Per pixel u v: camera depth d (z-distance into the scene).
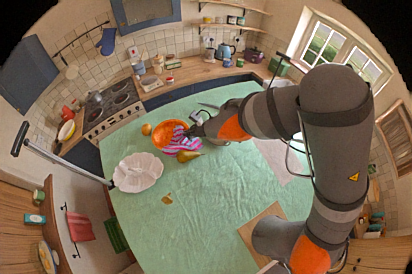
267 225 0.539
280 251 0.399
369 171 0.480
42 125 0.554
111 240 1.138
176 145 0.699
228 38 0.943
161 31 0.656
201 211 0.649
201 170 0.713
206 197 0.670
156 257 0.573
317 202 0.193
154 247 0.589
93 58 0.558
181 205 0.658
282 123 0.222
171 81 0.845
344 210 0.124
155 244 0.595
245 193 0.676
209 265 0.564
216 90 0.922
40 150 0.196
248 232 0.606
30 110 0.345
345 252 0.143
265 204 0.657
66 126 0.734
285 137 0.252
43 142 0.580
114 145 0.768
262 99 0.229
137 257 0.567
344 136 0.075
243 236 0.600
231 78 1.064
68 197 0.814
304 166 0.727
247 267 0.555
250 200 0.664
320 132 0.104
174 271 0.552
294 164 0.729
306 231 0.226
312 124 0.108
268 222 0.553
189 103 0.869
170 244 0.597
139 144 0.765
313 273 0.178
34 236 0.317
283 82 1.027
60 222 0.599
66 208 0.677
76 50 0.358
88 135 0.806
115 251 1.090
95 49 0.488
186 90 1.021
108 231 1.176
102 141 0.783
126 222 0.624
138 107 0.877
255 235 0.589
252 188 0.684
